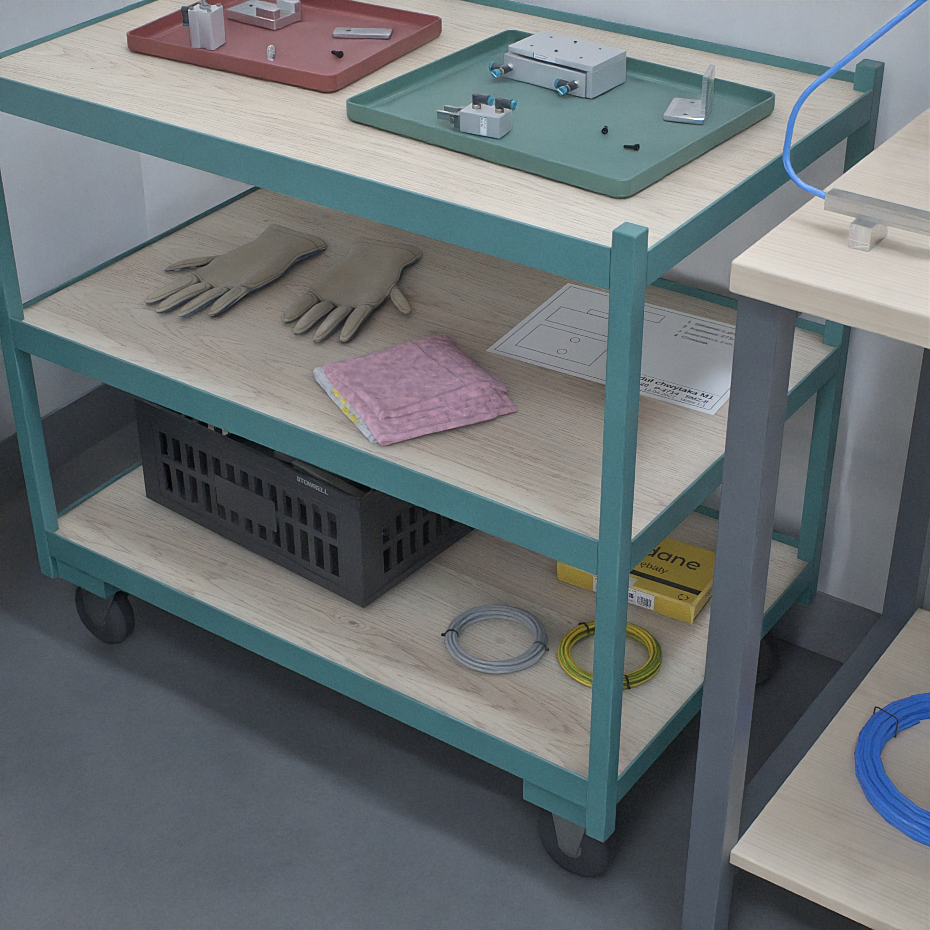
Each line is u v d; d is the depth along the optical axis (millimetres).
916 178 1573
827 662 2360
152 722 2264
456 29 2065
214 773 2180
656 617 2124
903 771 1917
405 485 1815
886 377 2118
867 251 1440
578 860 2002
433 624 2115
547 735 1940
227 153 1743
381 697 2008
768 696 2300
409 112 1823
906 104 1939
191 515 2288
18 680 2338
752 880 2018
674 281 2240
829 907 1767
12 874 2033
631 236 1496
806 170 2052
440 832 2089
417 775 2175
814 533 2192
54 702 2299
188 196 2716
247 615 2132
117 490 2374
